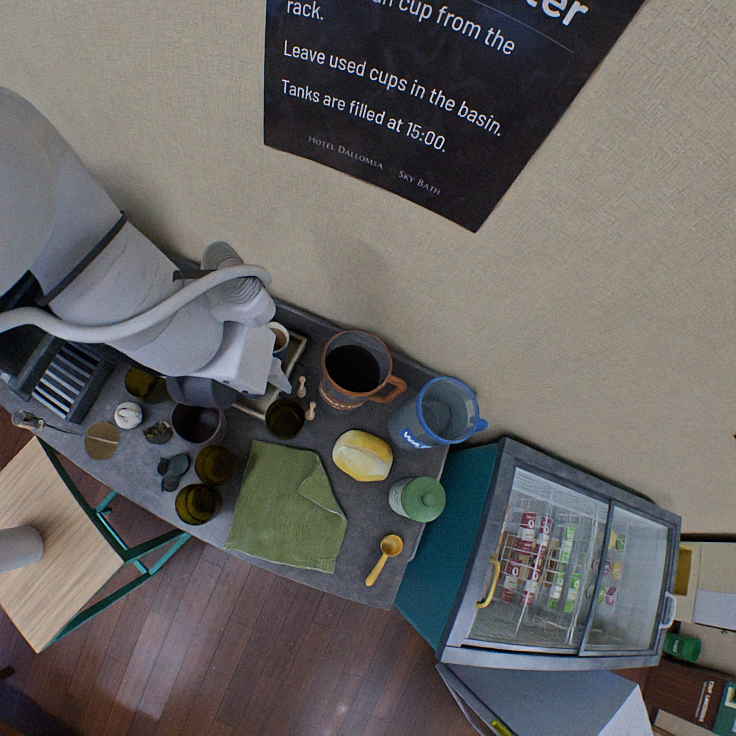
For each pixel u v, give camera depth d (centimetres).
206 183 42.4
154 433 54.1
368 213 38.6
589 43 13.2
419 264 43.5
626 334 36.9
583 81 15.8
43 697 66.7
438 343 59.8
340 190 36.7
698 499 73.4
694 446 50.6
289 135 30.7
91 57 23.7
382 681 109.8
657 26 9.8
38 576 42.4
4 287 7.5
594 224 26.7
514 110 20.5
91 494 112.4
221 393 24.7
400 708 105.1
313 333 69.4
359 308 59.5
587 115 18.3
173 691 88.5
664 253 24.7
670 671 113.4
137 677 86.7
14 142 5.2
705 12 7.1
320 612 118.3
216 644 102.6
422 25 16.9
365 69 21.7
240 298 20.3
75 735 63.4
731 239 18.8
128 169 43.4
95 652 85.6
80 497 53.6
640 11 9.6
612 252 28.2
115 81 27.2
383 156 29.8
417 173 30.3
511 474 72.2
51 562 44.6
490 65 18.0
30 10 15.8
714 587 84.2
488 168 26.6
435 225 36.4
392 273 47.4
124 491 51.5
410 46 18.7
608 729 46.8
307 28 19.2
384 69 21.3
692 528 105.1
